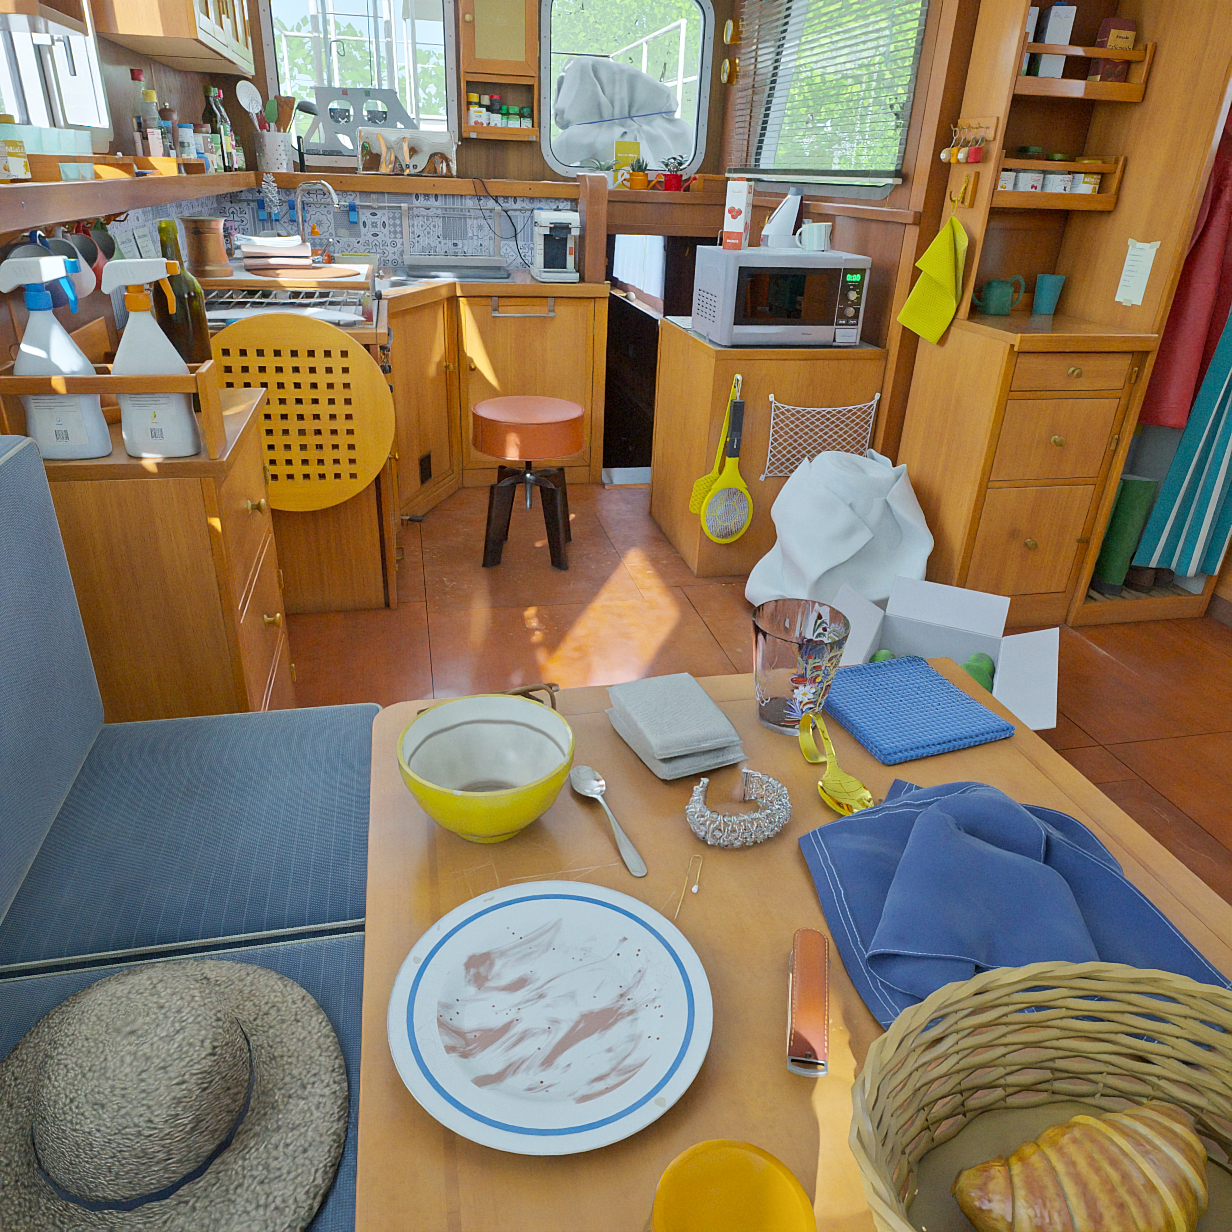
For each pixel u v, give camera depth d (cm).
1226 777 203.9
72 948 94.2
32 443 111.5
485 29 355.6
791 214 313.8
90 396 123.0
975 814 65.1
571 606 271.3
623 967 57.9
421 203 366.7
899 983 57.1
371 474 238.7
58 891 100.7
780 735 84.0
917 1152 46.9
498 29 356.5
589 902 61.6
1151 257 233.4
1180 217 224.2
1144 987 49.5
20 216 126.7
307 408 228.0
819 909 64.2
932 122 244.9
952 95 240.3
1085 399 240.2
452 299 335.7
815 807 74.6
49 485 124.2
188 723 131.8
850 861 66.4
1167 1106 47.0
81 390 120.1
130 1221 67.1
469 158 383.9
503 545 313.1
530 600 274.0
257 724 132.0
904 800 71.2
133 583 132.5
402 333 303.5
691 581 291.3
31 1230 67.5
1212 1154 48.0
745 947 60.7
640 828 71.4
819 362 271.0
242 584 145.3
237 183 305.6
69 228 180.3
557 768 65.5
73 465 123.7
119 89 232.1
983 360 239.0
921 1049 46.9
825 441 282.8
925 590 237.6
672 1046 51.8
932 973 56.1
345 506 249.8
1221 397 250.3
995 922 59.5
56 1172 67.4
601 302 347.8
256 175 346.7
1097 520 257.6
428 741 72.2
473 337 343.7
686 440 296.3
